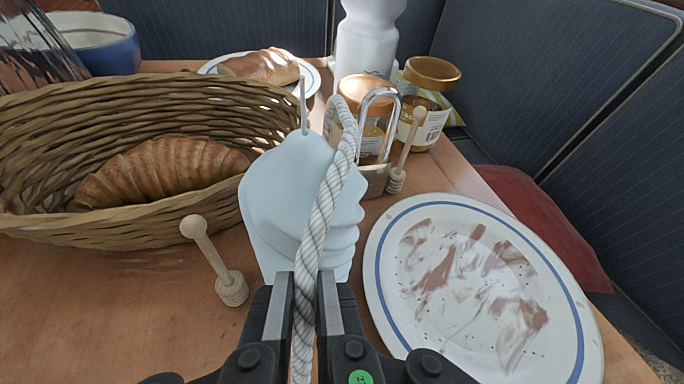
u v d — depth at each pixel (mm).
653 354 486
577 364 193
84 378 172
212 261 160
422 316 212
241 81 284
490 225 271
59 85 238
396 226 257
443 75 297
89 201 216
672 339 504
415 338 192
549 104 630
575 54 566
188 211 184
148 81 270
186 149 240
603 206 561
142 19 710
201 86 286
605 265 578
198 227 131
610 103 535
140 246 219
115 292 206
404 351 184
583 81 560
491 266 251
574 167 601
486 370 186
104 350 182
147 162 224
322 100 427
